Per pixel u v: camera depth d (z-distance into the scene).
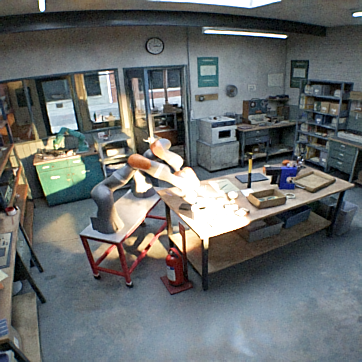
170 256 2.301
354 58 3.907
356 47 3.806
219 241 2.771
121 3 2.513
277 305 2.158
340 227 2.956
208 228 2.058
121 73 4.059
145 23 3.027
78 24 2.734
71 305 2.233
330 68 4.377
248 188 2.673
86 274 2.621
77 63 3.724
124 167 2.220
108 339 1.908
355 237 2.949
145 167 2.152
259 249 2.609
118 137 4.190
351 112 4.283
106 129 4.339
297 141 5.266
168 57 4.249
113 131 4.413
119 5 2.591
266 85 5.283
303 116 5.039
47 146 4.054
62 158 3.727
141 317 2.116
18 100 6.910
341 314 1.985
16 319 1.859
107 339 1.907
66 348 1.814
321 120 4.594
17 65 3.386
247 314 2.096
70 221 3.596
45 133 7.618
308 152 5.106
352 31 3.764
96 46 3.727
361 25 3.589
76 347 1.828
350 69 4.041
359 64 3.870
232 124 4.765
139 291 2.400
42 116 7.381
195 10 3.072
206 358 1.738
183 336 1.929
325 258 2.666
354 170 3.950
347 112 4.303
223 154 4.885
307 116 4.959
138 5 2.662
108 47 3.804
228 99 5.059
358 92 3.830
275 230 2.783
